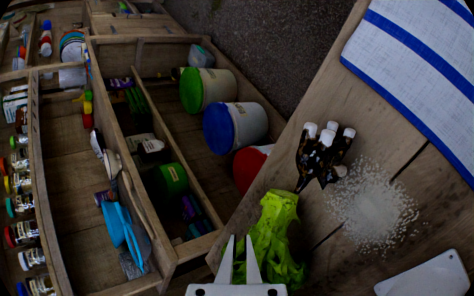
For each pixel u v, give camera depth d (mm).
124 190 1034
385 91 253
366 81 267
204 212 1201
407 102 236
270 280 343
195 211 1196
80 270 976
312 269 393
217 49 1785
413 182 248
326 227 357
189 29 2165
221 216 1435
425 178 236
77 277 949
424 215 241
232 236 261
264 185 450
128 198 1000
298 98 1402
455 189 209
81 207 1182
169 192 1211
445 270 212
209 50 1836
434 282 202
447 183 216
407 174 253
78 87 1748
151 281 823
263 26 1490
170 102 1970
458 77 187
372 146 282
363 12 253
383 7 229
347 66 280
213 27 1885
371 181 291
